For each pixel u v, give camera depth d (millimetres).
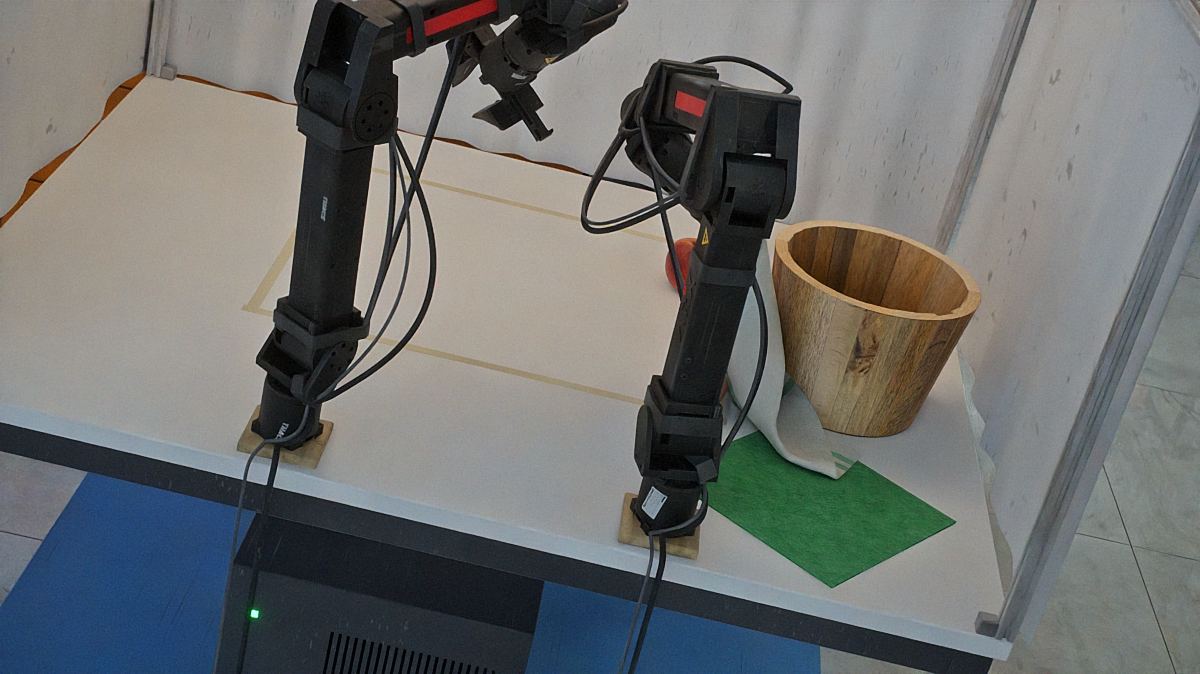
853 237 2296
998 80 2584
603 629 2811
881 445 2191
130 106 2585
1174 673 3478
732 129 1748
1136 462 4209
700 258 1796
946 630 1881
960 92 2633
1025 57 2514
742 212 1762
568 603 2850
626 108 2075
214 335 2078
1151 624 3613
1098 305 1923
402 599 2230
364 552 2297
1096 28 2207
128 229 2258
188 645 2569
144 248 2224
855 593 1899
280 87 2718
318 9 1721
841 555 1953
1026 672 3375
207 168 2461
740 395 2137
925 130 2664
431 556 2321
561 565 1902
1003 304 2303
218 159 2494
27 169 2295
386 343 2147
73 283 2112
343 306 1846
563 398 2124
